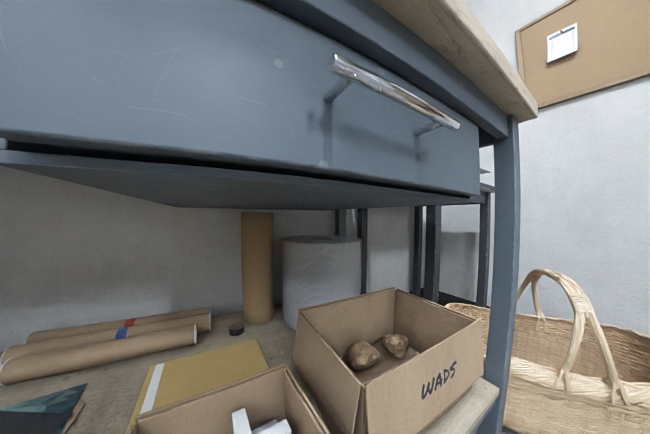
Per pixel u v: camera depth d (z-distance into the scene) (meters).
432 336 0.465
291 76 0.149
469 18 0.201
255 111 0.136
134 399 0.340
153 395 0.340
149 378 0.379
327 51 0.166
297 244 0.620
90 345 0.412
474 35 0.207
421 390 0.271
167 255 0.653
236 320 0.676
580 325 0.399
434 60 0.229
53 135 0.084
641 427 0.335
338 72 0.126
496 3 0.970
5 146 0.086
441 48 0.228
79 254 0.530
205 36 0.118
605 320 0.677
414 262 1.289
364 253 1.022
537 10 0.826
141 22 0.100
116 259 0.578
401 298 0.558
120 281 0.583
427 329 0.479
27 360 0.347
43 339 0.430
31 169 0.100
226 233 0.754
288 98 0.149
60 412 0.293
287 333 0.609
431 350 0.291
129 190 0.199
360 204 0.439
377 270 1.167
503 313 0.382
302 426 0.261
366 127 0.189
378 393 0.234
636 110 0.607
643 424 0.335
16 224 0.457
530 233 0.905
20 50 0.076
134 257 0.603
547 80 0.816
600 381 0.372
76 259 0.526
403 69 0.211
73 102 0.087
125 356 0.431
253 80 0.135
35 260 0.478
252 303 0.656
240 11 0.128
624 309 0.637
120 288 0.583
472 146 0.313
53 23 0.081
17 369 0.333
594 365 0.564
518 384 0.448
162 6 0.104
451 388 0.305
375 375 0.425
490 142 0.413
